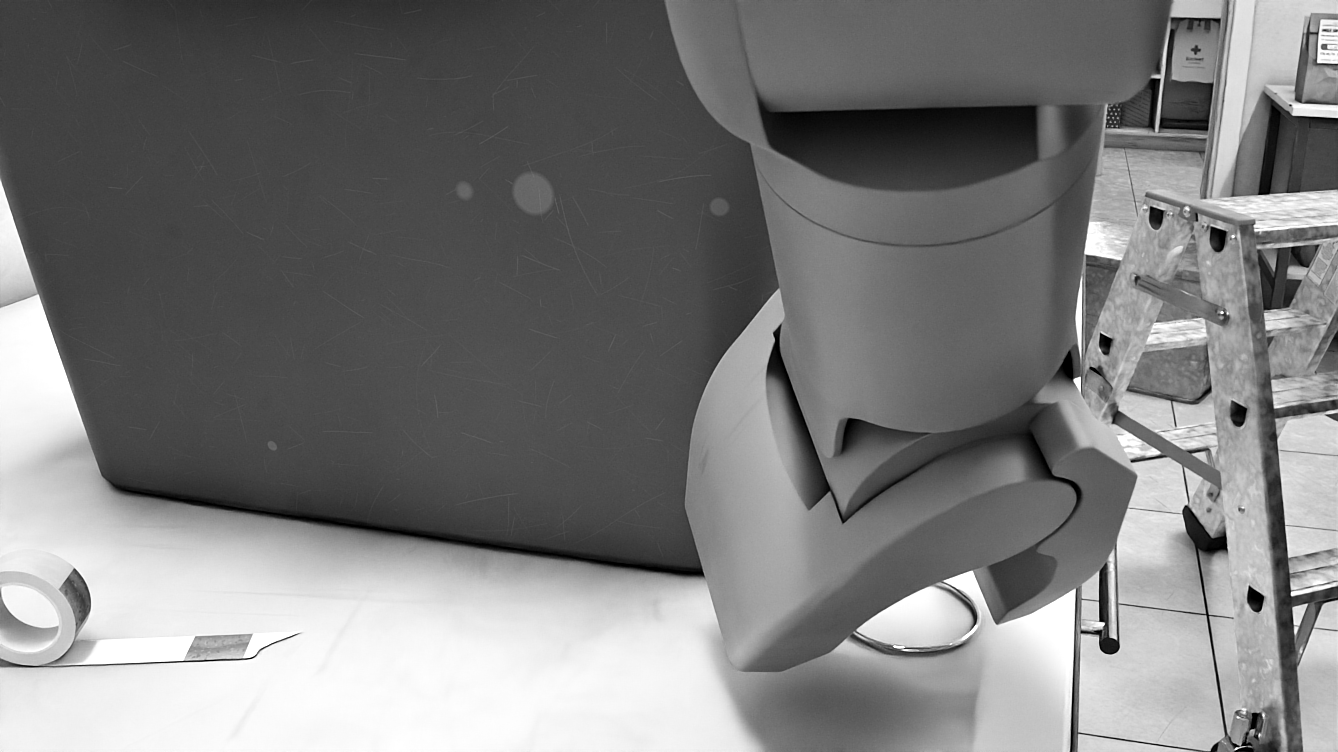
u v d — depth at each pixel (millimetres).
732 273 379
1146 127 6785
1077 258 229
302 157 403
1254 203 1729
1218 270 1593
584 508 432
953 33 161
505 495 439
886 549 272
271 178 410
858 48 166
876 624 402
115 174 429
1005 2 156
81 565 441
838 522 285
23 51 418
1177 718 1777
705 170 365
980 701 359
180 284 441
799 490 301
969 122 197
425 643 393
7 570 363
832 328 236
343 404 443
